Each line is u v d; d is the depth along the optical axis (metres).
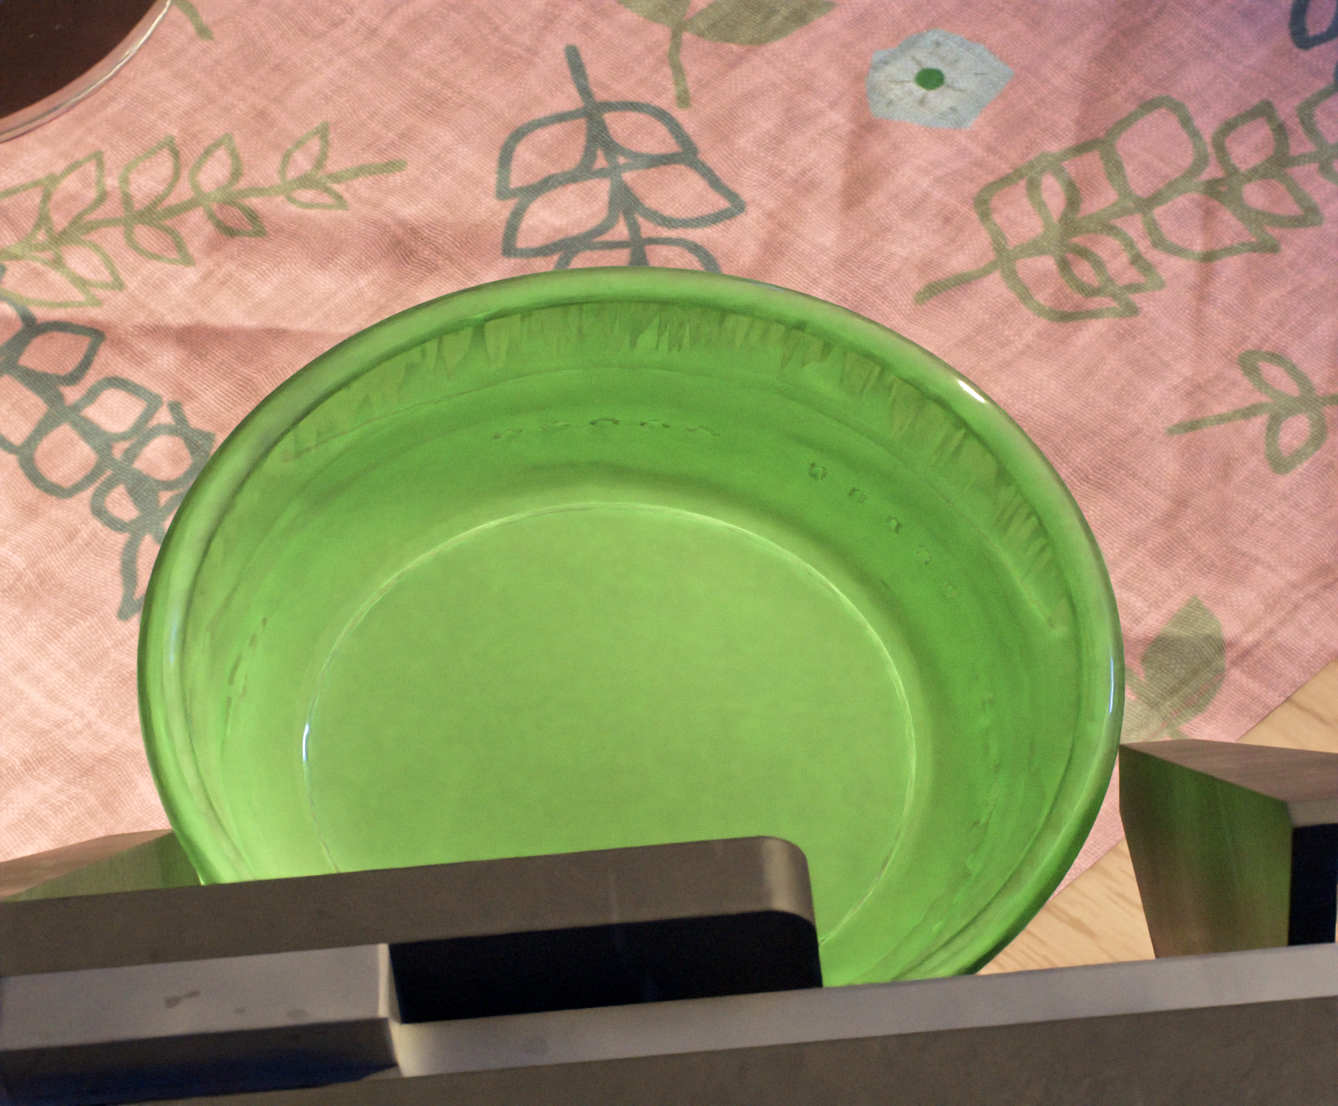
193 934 0.213
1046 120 0.573
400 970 0.213
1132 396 0.550
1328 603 0.534
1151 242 0.562
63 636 0.542
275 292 0.566
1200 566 0.537
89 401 0.559
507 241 0.567
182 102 0.583
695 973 0.215
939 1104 0.203
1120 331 0.555
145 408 0.558
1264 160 0.568
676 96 0.578
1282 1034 0.205
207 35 0.588
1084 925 0.515
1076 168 0.569
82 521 0.550
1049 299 0.559
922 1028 0.209
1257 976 0.210
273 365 0.560
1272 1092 0.202
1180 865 0.280
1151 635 0.533
